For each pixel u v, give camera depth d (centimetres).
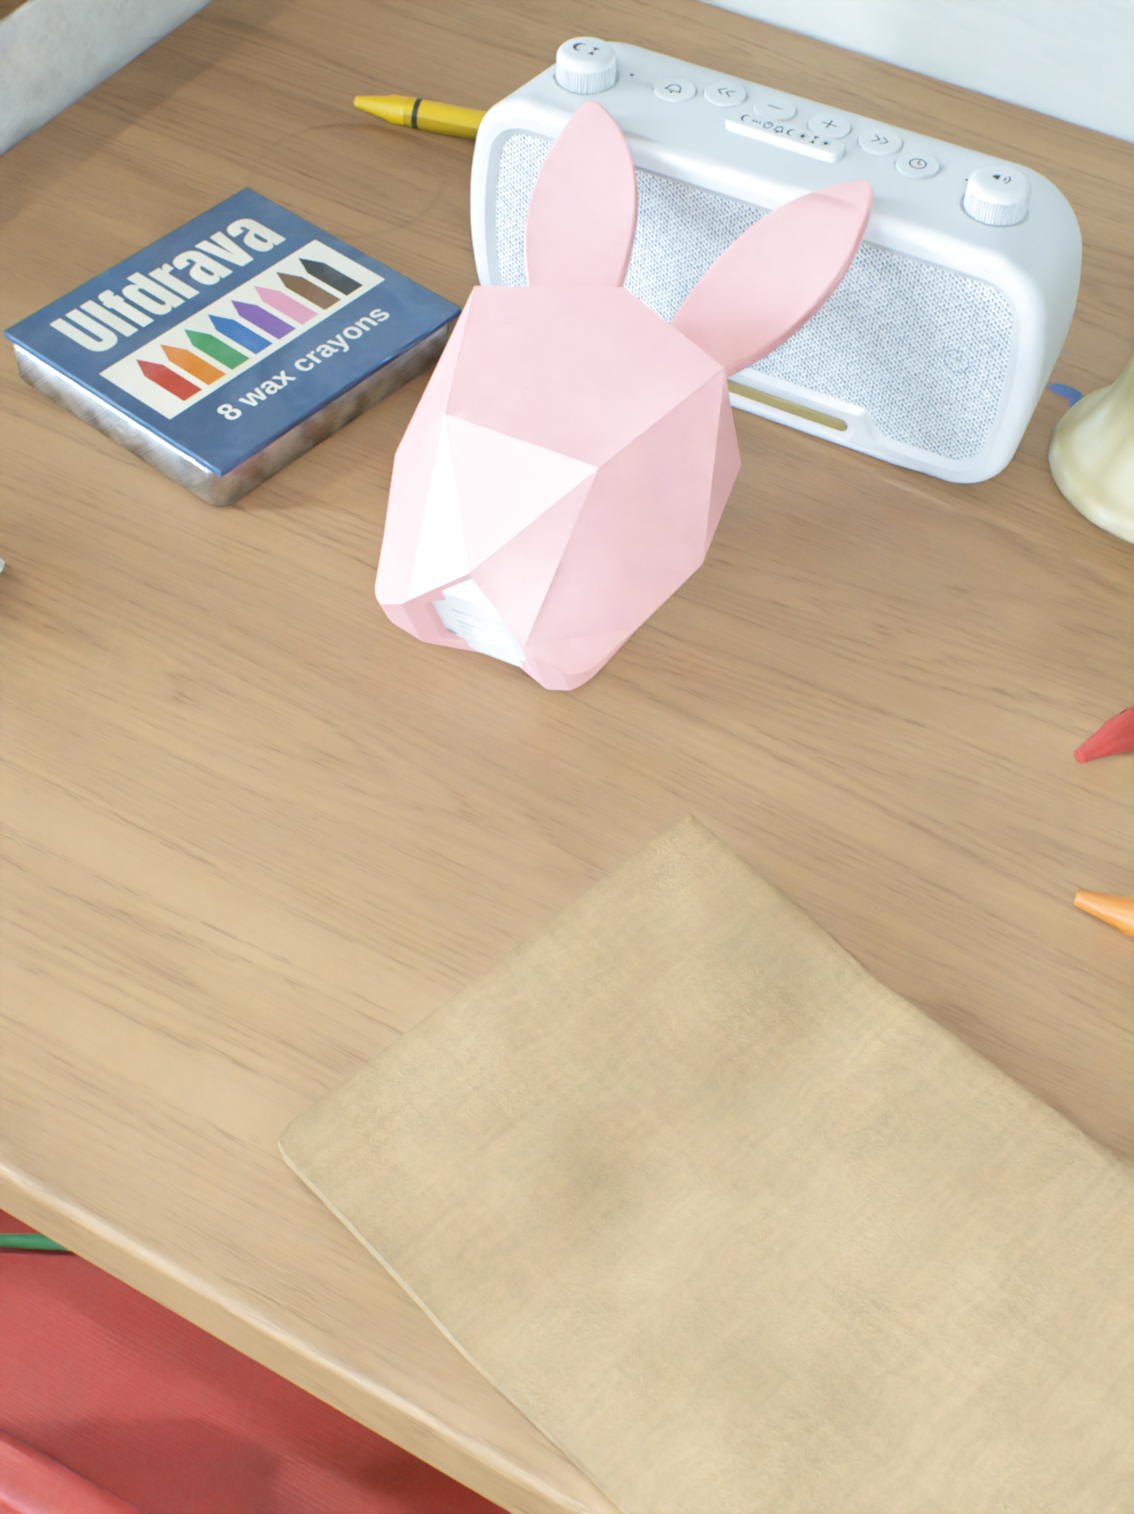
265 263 72.7
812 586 66.2
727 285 63.2
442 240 77.3
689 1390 48.3
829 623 65.1
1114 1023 55.8
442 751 61.3
